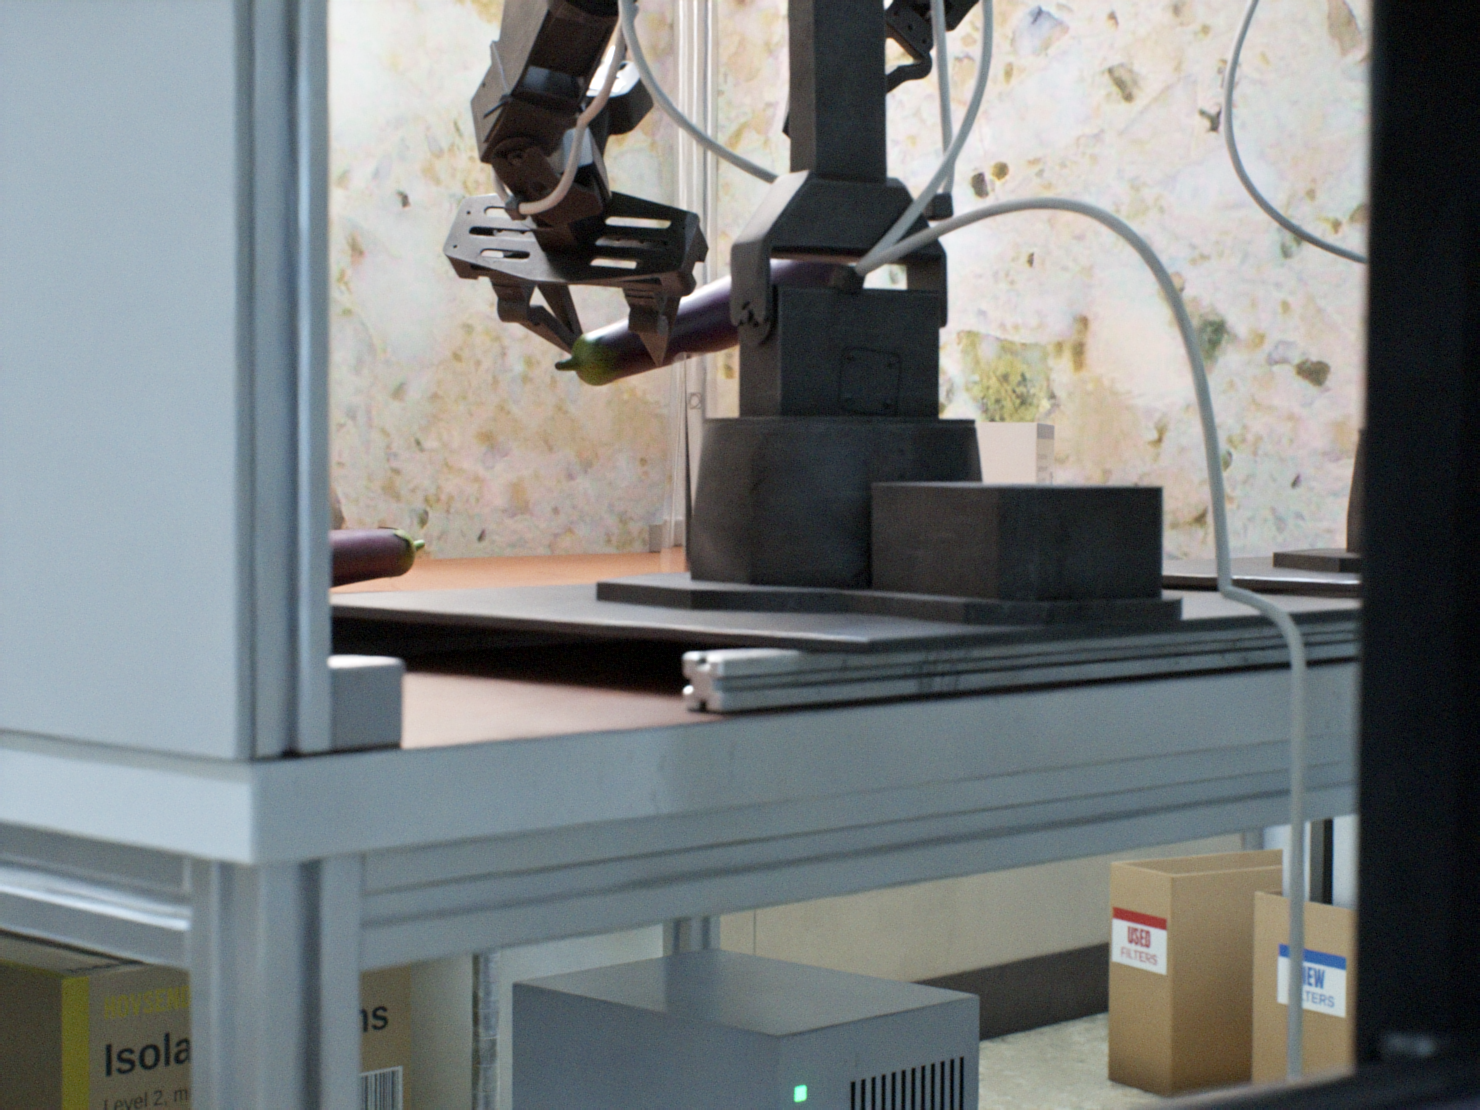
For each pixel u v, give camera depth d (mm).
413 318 2423
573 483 2558
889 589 1186
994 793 1123
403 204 2412
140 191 883
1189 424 2268
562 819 948
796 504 1234
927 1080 1932
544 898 959
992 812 1136
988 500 1125
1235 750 1238
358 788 887
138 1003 2443
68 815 931
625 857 983
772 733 1018
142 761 901
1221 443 2247
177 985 2470
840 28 1278
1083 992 4070
